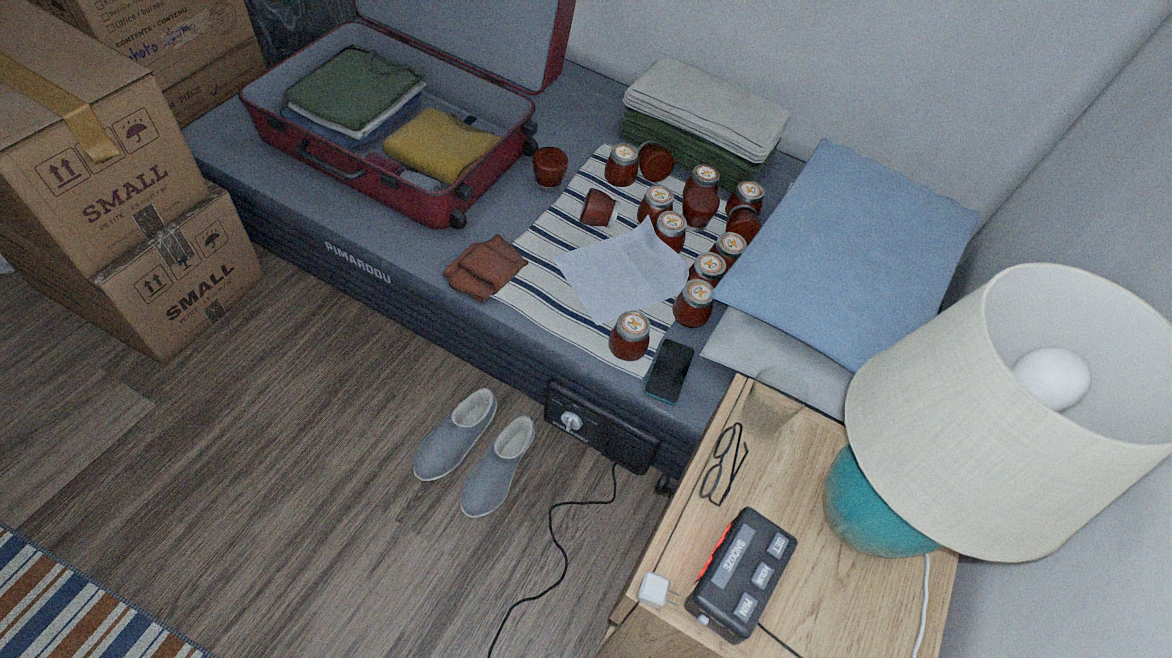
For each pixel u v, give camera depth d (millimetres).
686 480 926
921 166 1720
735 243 1499
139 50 1544
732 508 908
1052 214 1314
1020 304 685
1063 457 539
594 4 1867
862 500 795
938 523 643
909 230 1358
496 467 1422
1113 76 1383
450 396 1591
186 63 1667
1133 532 664
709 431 975
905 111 1643
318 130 1603
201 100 1749
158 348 1513
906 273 1277
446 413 1564
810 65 1681
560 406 1465
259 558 1337
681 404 1336
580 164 1719
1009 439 557
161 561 1315
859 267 1260
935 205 1415
